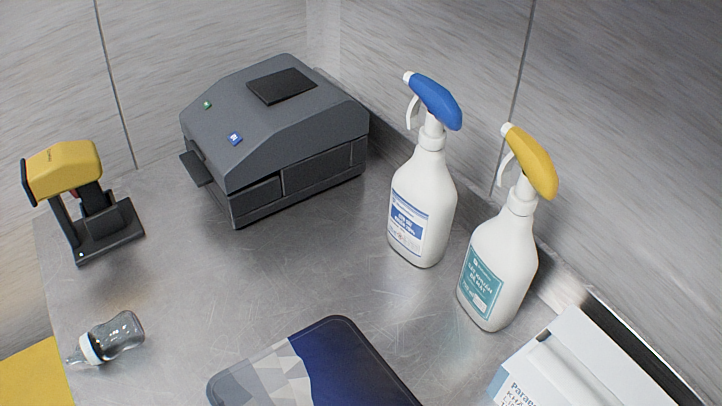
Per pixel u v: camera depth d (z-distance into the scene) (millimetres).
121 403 522
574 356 528
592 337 525
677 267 502
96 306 623
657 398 458
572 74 541
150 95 830
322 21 946
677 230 487
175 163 852
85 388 530
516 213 504
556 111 589
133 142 866
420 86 544
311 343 599
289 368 572
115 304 628
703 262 464
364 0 831
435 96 533
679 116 432
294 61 790
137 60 770
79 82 721
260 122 678
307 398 544
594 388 492
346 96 712
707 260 457
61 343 573
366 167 849
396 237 694
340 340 603
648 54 435
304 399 543
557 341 545
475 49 665
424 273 686
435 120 554
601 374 488
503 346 600
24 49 614
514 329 618
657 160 481
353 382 561
